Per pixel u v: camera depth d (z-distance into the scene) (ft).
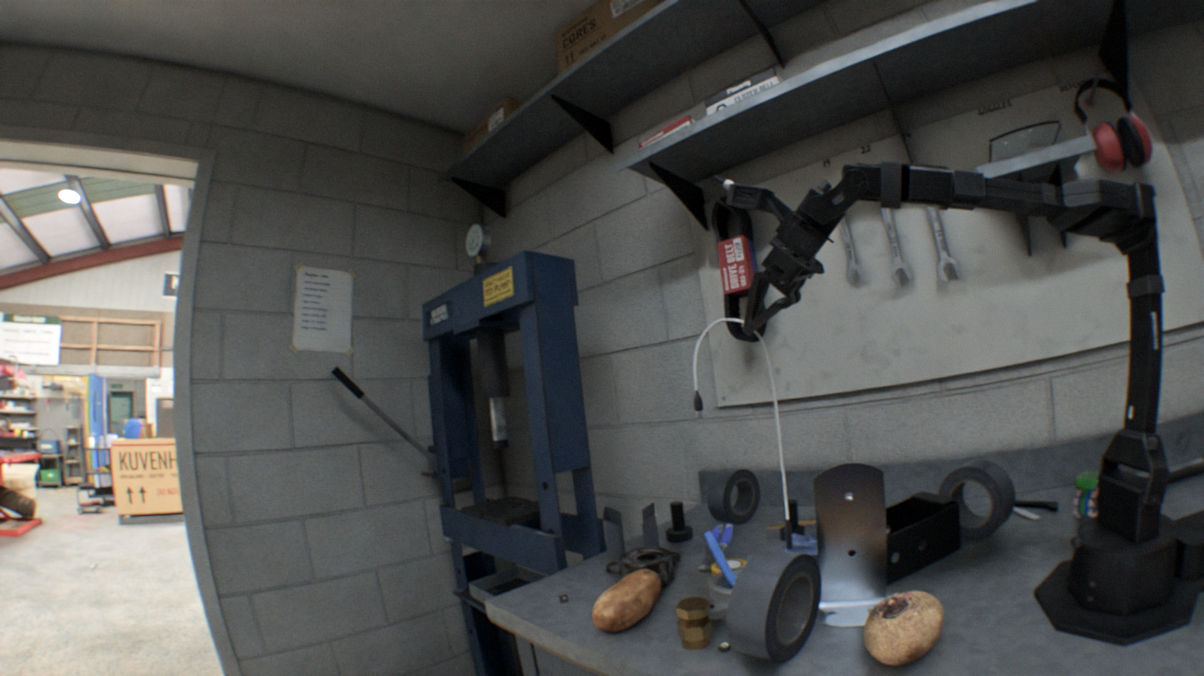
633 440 4.264
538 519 4.038
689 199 3.614
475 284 4.010
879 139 2.779
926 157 2.513
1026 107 1.968
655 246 4.188
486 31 4.319
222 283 3.588
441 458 4.542
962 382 2.372
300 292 4.238
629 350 4.365
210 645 4.437
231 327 3.607
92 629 3.355
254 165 3.953
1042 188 1.004
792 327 3.216
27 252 11.957
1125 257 1.564
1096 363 1.734
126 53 2.621
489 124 4.882
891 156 2.690
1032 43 1.724
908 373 2.606
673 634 1.567
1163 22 1.017
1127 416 0.865
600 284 4.668
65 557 5.430
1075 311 1.824
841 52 2.930
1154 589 0.555
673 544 2.713
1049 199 0.990
